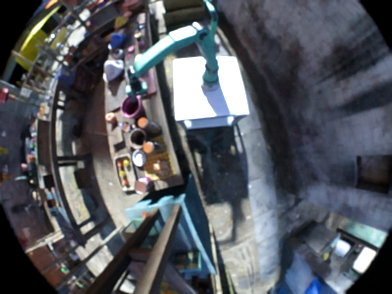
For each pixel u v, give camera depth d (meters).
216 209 1.417
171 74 1.553
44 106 0.655
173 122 1.498
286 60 0.792
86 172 1.400
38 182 1.243
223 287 1.037
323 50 0.375
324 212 1.395
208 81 0.822
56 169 0.674
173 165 0.709
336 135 0.521
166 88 1.412
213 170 1.458
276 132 1.378
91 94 1.524
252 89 1.550
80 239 0.575
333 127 0.540
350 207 0.319
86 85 1.410
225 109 0.918
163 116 0.732
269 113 1.415
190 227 0.564
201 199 1.427
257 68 1.299
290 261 1.037
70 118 1.483
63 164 1.078
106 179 1.418
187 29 0.359
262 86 1.356
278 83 1.051
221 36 1.634
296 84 0.806
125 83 0.733
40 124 0.488
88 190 1.388
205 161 1.465
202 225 0.878
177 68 0.943
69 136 1.331
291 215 1.407
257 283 1.231
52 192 0.586
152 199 0.735
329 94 0.499
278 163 1.471
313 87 0.631
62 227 0.542
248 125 1.506
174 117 1.503
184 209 0.573
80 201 1.356
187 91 0.926
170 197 0.709
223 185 1.445
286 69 0.847
